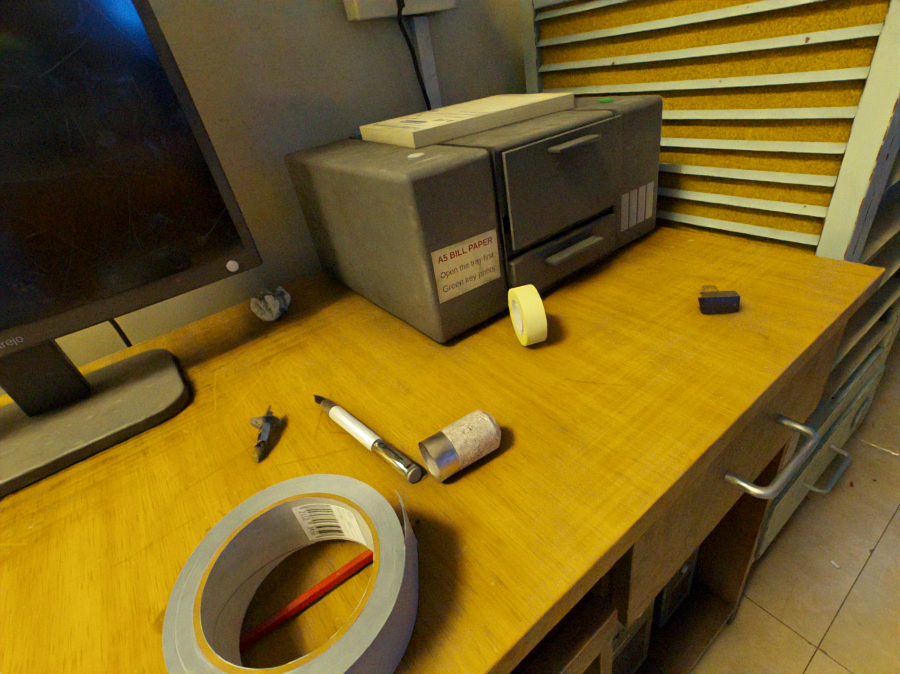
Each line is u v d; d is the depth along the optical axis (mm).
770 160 544
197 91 556
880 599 894
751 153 557
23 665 255
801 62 484
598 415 348
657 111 527
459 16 724
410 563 236
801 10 467
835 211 509
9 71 335
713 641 873
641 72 616
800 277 472
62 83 352
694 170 614
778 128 524
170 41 526
